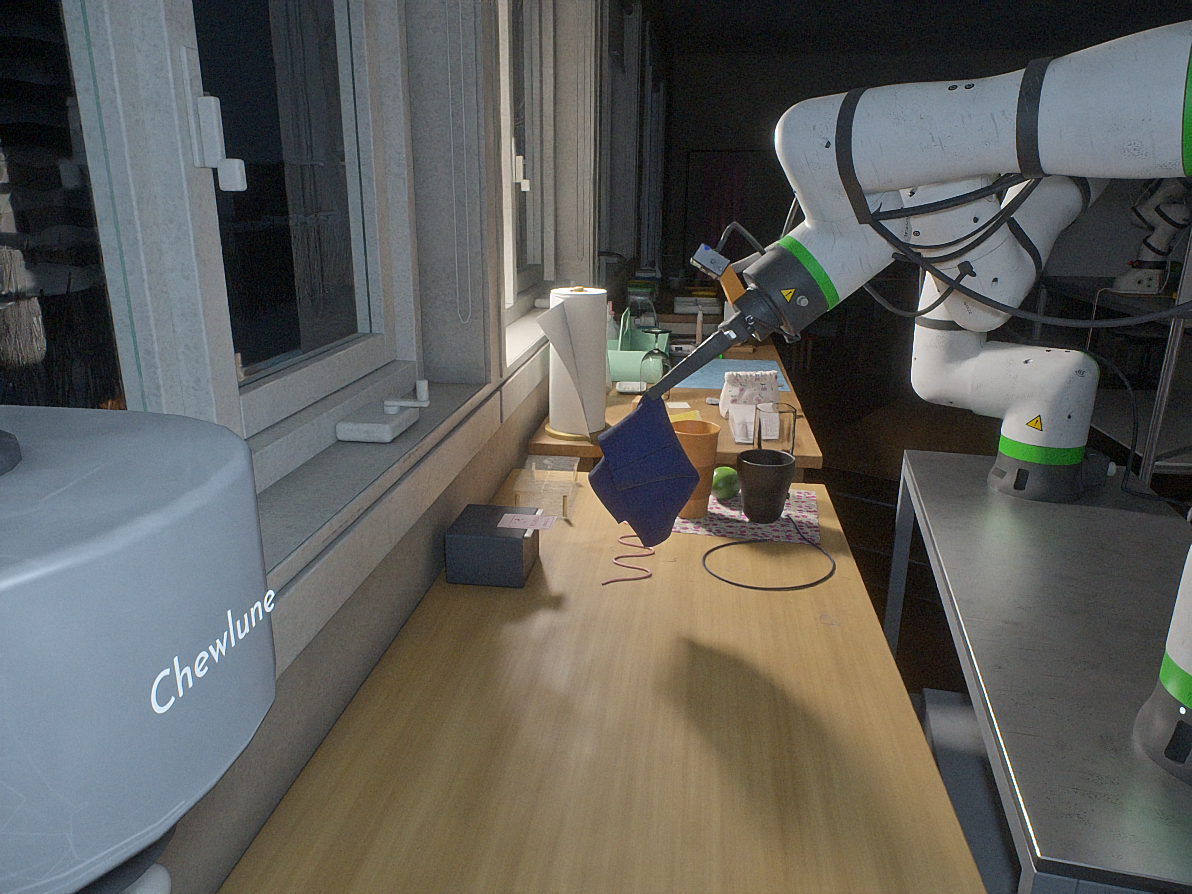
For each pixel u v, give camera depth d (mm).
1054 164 754
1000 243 1036
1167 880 649
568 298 1619
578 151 2513
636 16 3774
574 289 1661
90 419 201
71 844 137
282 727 749
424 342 1394
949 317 1488
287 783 763
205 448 180
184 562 150
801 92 7246
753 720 868
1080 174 756
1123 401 4480
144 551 141
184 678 152
